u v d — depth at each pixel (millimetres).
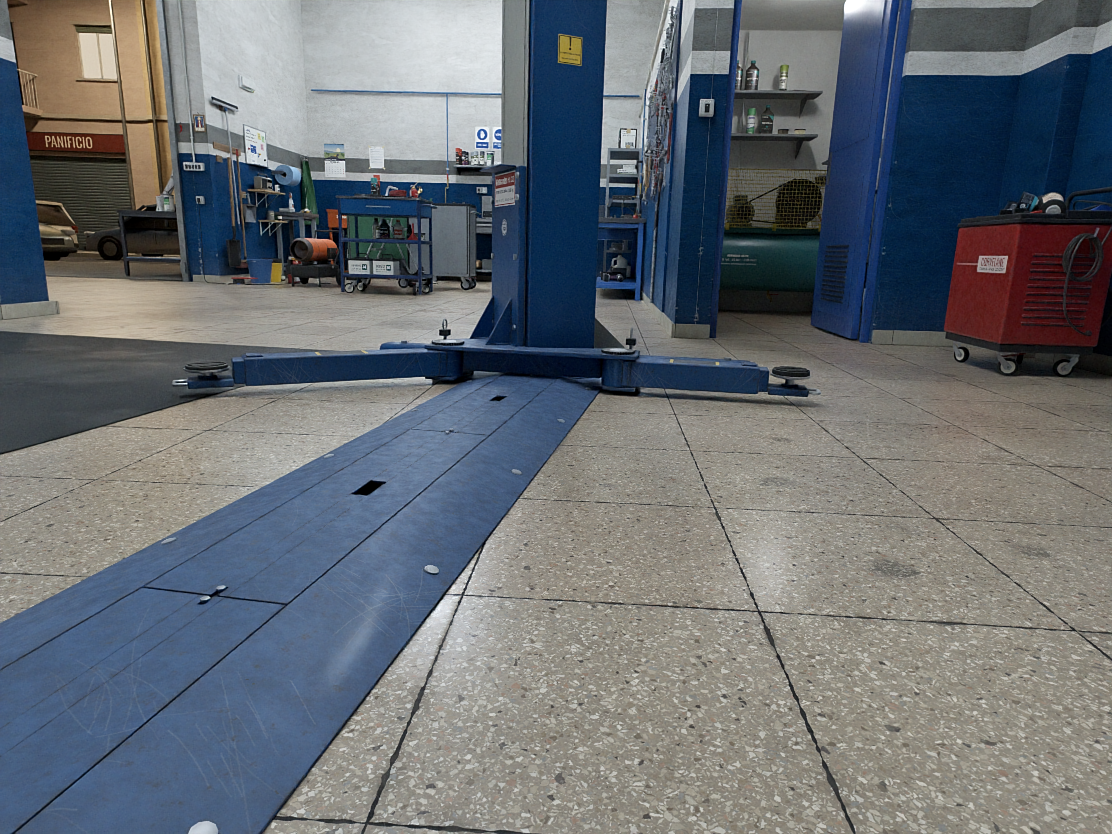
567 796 629
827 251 4639
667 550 1152
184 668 733
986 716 758
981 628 938
